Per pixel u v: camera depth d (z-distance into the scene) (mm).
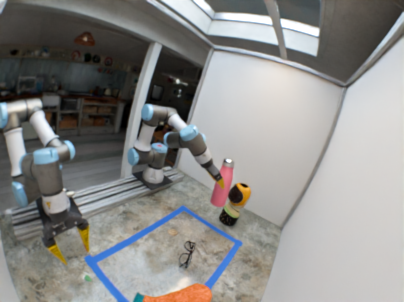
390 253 88
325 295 171
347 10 336
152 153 852
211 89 1080
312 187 738
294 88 819
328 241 304
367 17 280
